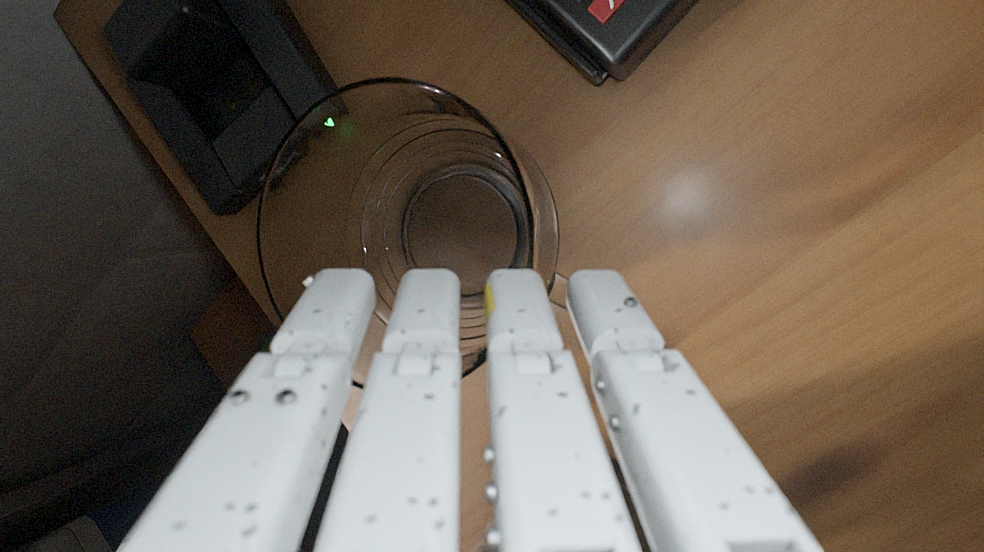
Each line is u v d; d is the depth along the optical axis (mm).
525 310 97
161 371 926
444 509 55
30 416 749
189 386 1085
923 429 196
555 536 51
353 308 98
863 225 196
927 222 189
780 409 212
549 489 57
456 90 246
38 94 377
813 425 209
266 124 259
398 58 255
